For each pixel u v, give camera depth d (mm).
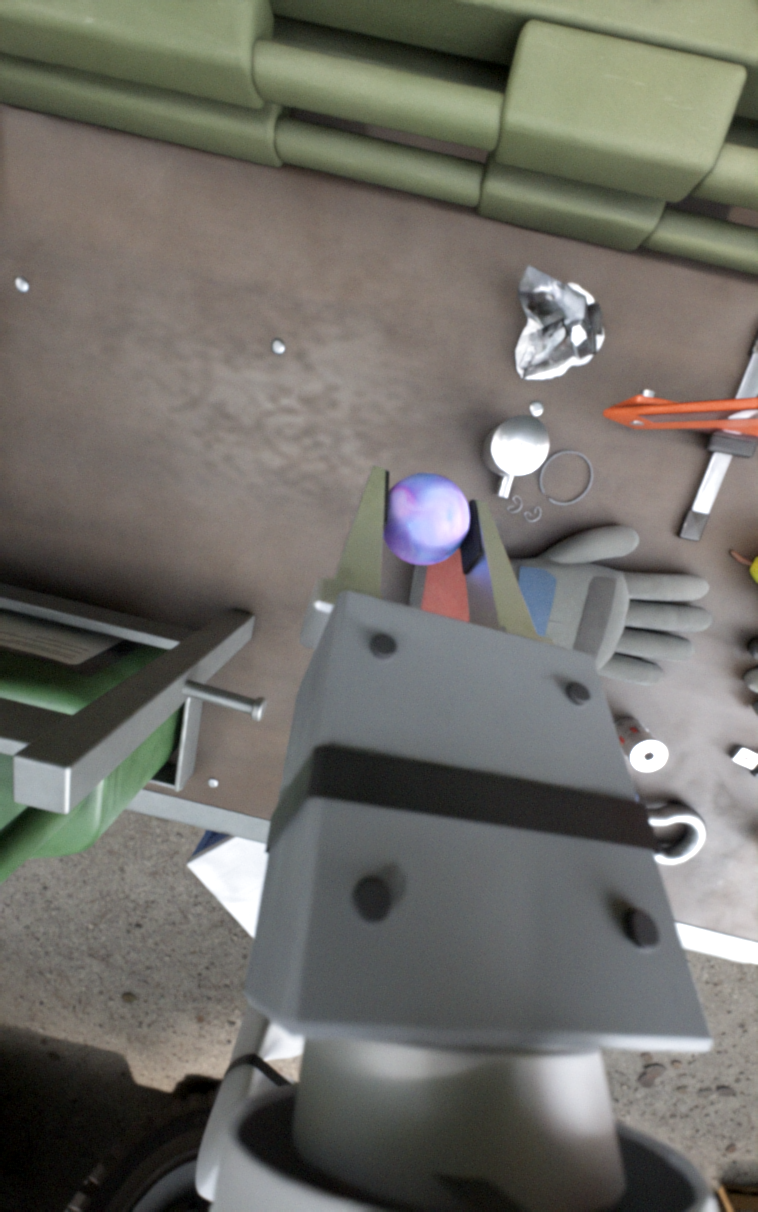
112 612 375
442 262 323
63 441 379
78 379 364
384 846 71
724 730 407
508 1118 57
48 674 297
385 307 334
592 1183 57
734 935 470
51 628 356
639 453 348
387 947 63
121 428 373
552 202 283
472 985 64
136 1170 1324
